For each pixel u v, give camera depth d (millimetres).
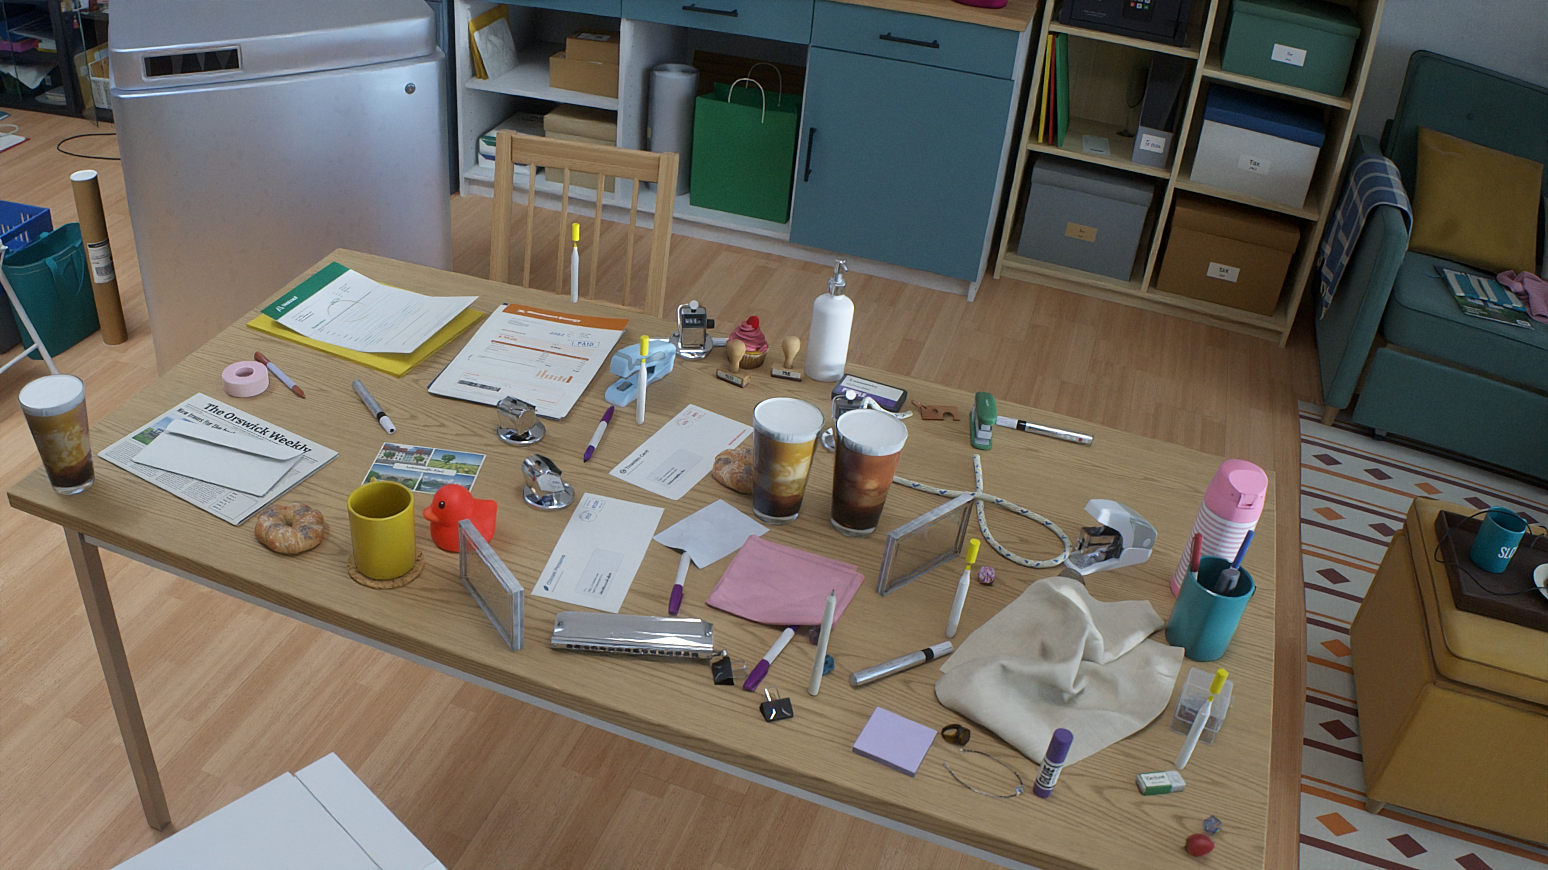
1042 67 3448
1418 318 2814
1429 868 1989
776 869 2092
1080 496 1670
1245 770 1271
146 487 1724
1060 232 3685
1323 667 2415
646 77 3989
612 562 1576
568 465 1746
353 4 2831
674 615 1497
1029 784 1273
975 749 1315
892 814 1272
